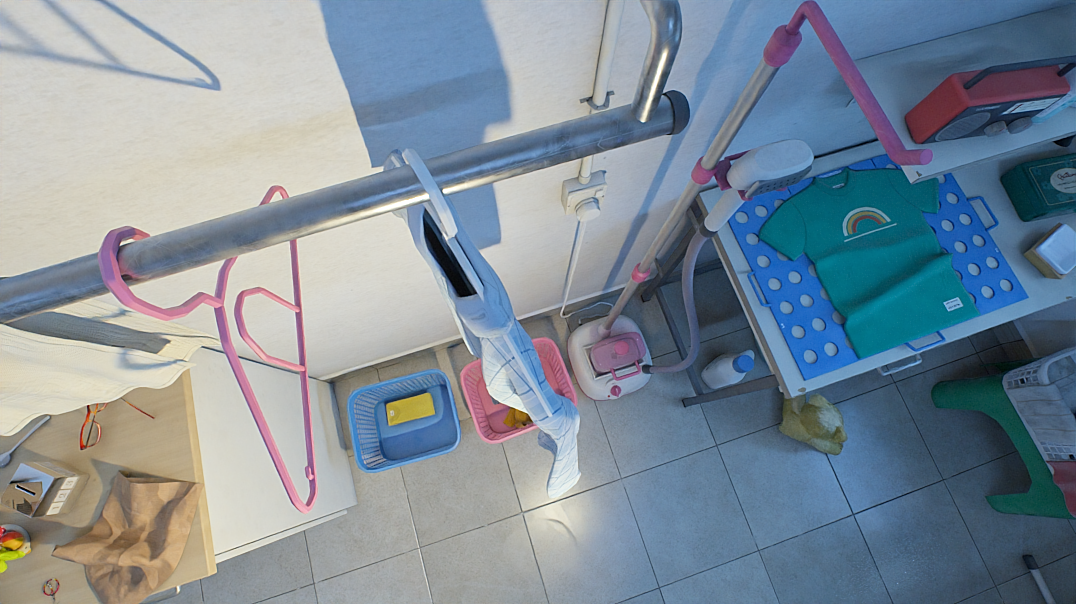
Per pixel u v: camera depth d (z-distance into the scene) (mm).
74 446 987
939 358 1922
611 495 1777
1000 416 1632
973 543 1738
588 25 599
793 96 923
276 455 393
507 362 418
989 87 716
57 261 699
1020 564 1719
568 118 768
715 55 733
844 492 1784
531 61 627
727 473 1801
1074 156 1164
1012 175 1178
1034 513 1627
